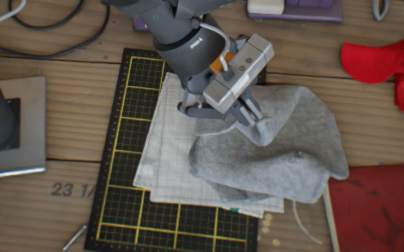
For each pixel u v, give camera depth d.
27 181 0.924
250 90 0.918
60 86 1.005
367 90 1.006
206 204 0.902
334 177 0.864
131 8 0.709
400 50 1.037
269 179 0.877
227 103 0.722
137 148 0.948
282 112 0.911
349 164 0.941
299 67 1.027
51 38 1.053
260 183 0.878
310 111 0.958
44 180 0.925
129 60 1.028
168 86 1.001
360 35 1.061
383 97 0.999
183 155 0.940
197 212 0.898
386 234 0.883
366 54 1.027
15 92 0.988
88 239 0.878
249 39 0.744
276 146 0.920
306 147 0.922
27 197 0.912
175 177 0.922
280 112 0.908
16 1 1.093
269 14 1.061
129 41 1.051
